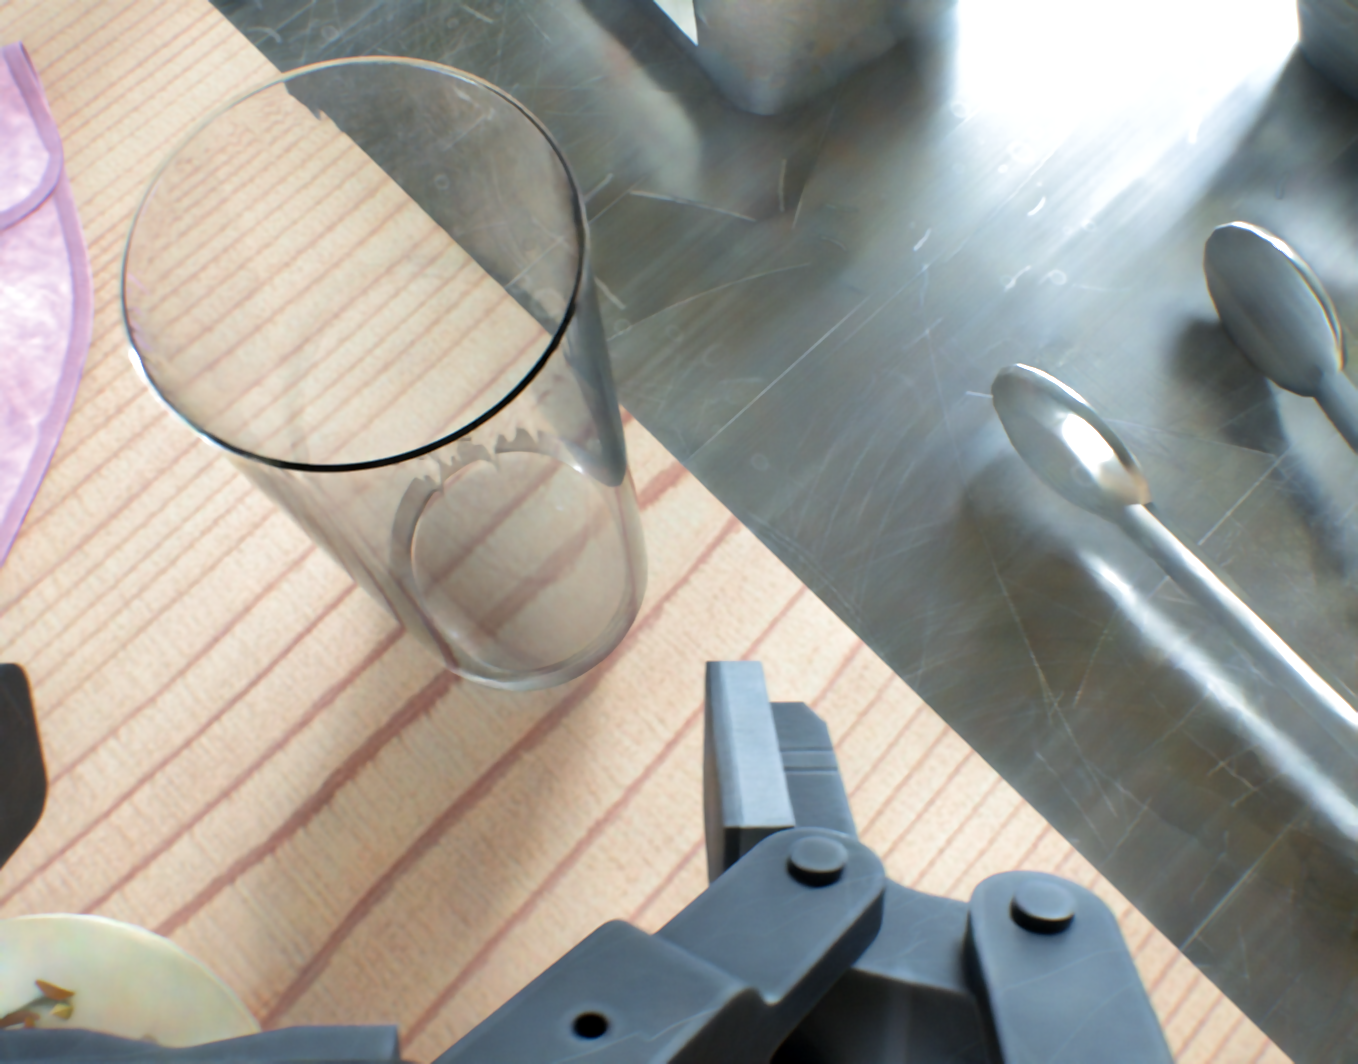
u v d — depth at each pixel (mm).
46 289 330
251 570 303
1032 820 277
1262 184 333
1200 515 303
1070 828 279
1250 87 344
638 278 330
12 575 305
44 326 324
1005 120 343
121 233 337
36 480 312
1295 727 285
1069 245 329
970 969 97
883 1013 100
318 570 302
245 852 280
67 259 333
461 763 285
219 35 359
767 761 122
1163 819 279
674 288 329
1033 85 347
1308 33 331
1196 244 328
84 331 325
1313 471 305
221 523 307
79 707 293
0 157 344
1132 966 93
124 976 240
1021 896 98
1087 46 351
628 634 294
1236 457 307
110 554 306
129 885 279
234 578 302
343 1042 87
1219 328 319
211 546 306
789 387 318
